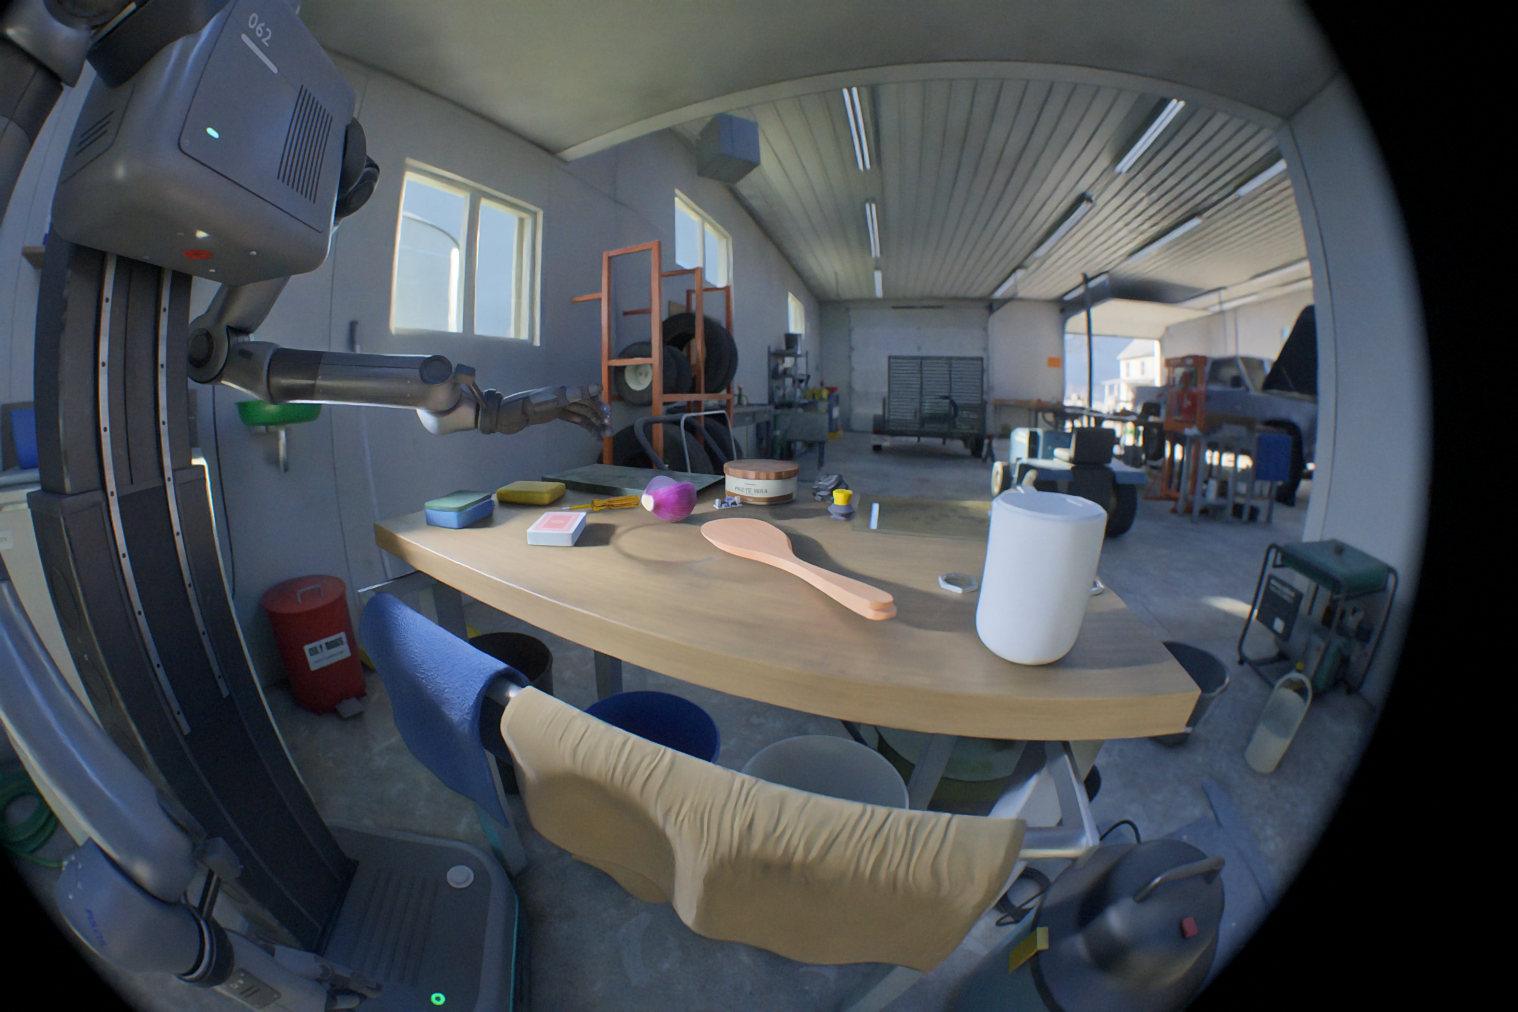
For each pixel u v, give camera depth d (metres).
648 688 1.383
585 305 2.664
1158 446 4.490
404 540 0.493
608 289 2.408
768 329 6.459
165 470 0.268
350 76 1.148
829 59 1.371
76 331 0.147
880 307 10.297
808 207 5.274
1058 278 6.344
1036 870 0.408
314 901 0.268
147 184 0.122
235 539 1.012
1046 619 0.187
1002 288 7.570
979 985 0.184
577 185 2.500
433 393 0.489
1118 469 2.110
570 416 0.657
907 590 0.346
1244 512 1.549
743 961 0.424
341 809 0.671
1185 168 1.791
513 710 0.284
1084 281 5.631
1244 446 2.284
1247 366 2.776
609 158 2.765
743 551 0.452
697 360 2.765
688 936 0.493
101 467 0.184
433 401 0.495
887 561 0.417
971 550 0.418
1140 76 0.704
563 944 0.462
